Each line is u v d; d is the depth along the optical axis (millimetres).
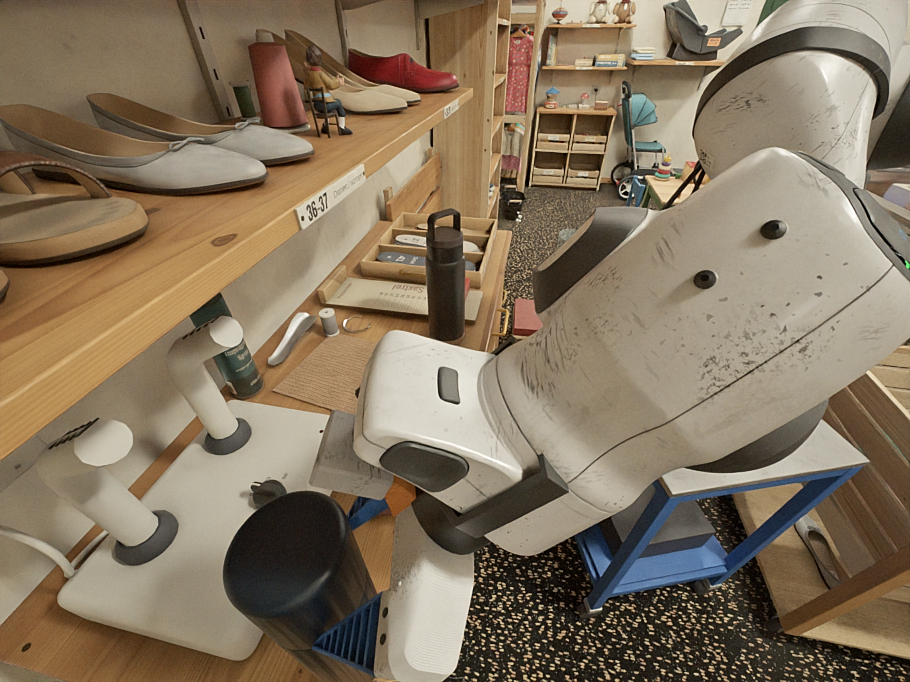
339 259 1078
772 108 262
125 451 277
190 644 348
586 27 3690
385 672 172
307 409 630
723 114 288
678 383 117
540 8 2929
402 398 145
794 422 195
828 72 246
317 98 481
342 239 1081
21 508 424
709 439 123
